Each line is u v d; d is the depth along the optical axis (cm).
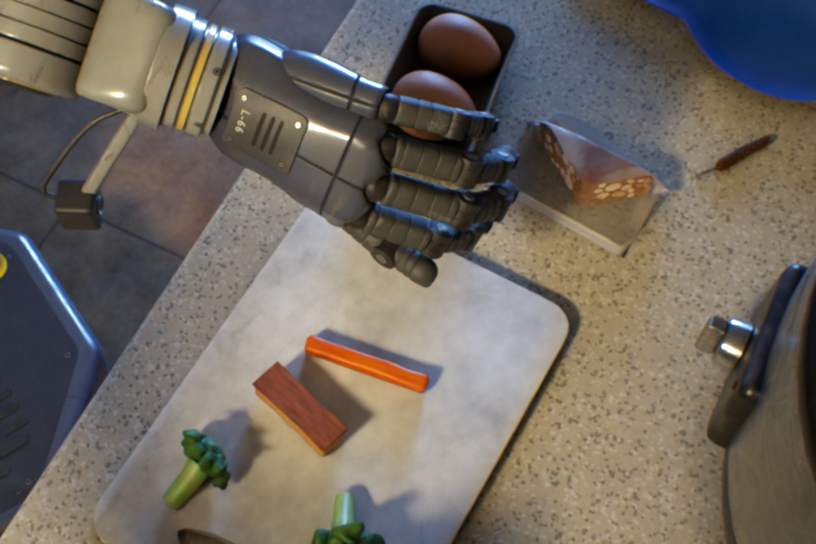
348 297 72.8
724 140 78.5
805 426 52.3
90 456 69.4
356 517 66.3
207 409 69.6
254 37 62.2
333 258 74.1
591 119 79.6
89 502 68.1
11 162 190.2
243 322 72.2
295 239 74.8
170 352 72.4
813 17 81.4
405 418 69.0
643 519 66.7
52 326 148.2
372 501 66.7
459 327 71.6
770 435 57.1
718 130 78.9
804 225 75.3
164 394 71.1
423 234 63.1
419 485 67.1
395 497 66.8
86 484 68.6
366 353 71.0
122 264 180.9
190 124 62.1
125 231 183.6
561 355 71.6
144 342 72.7
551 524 66.7
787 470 54.7
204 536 67.0
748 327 65.0
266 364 70.8
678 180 77.1
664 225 75.6
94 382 146.3
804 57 80.6
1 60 59.5
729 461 63.7
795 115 79.3
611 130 79.1
